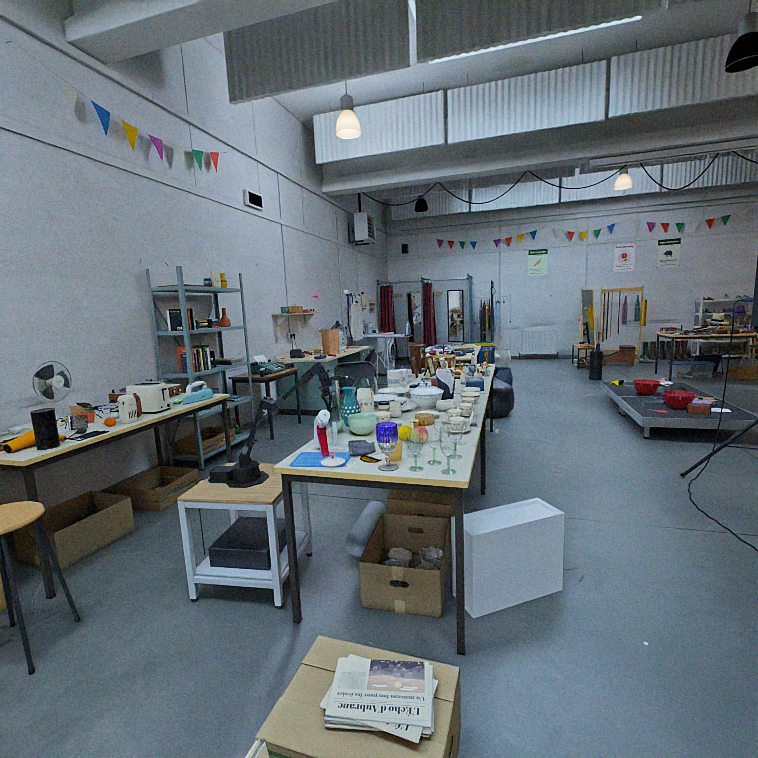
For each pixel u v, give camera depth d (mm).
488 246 10374
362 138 5847
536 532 1971
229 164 4869
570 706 1481
